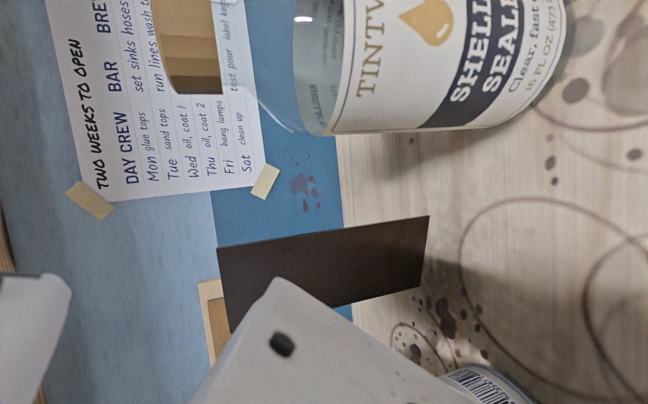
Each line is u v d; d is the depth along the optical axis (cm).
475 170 17.4
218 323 34.4
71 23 29.4
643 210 10.4
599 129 11.3
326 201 40.4
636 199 10.5
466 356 20.3
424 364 25.7
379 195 29.7
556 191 13.2
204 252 35.4
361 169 33.0
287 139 37.9
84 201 30.7
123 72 31.2
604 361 12.2
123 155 31.7
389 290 23.4
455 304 20.7
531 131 13.9
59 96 29.6
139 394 34.0
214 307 34.2
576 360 13.3
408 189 24.5
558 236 13.3
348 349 5.6
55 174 29.9
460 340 20.7
